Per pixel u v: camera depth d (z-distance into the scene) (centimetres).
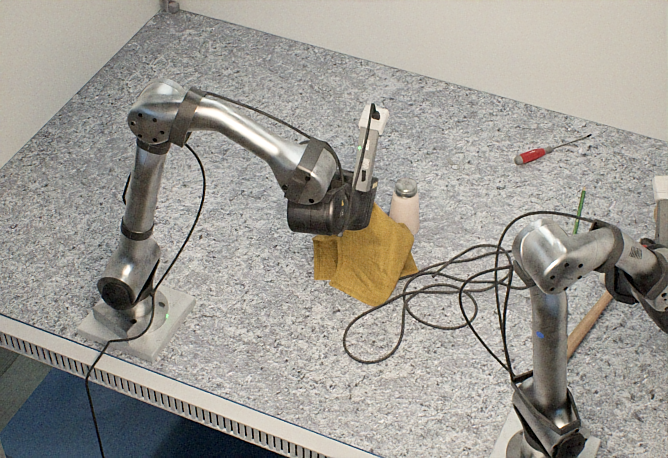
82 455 247.1
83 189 220.9
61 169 224.9
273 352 193.1
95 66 245.3
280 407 185.1
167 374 189.7
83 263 207.2
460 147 230.4
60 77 234.4
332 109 238.6
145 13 257.9
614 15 218.9
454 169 225.5
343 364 191.4
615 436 181.7
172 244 210.7
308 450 180.7
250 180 223.1
